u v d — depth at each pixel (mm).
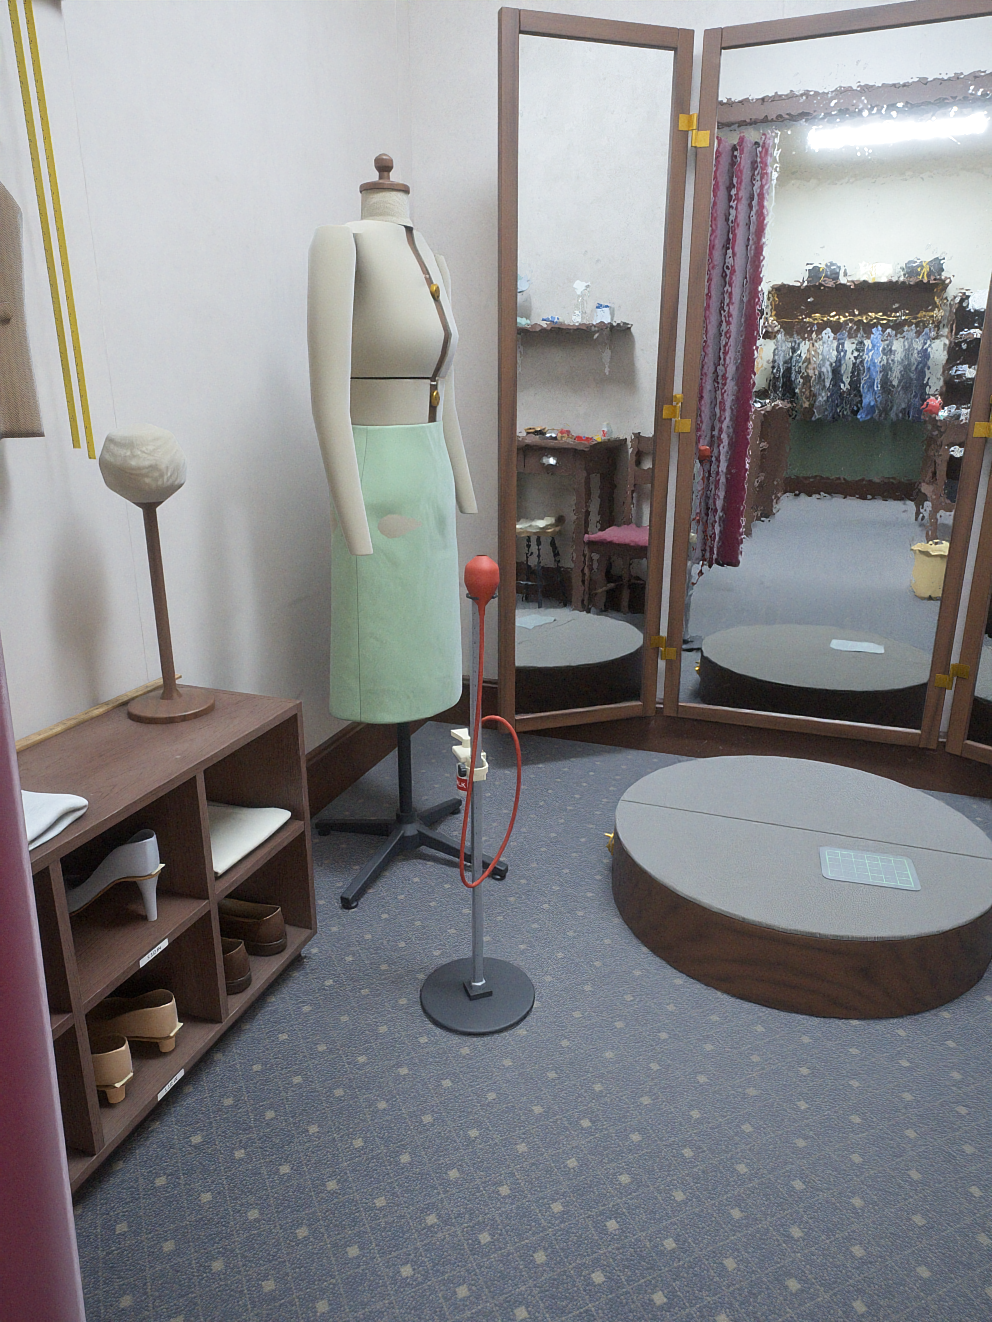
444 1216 1271
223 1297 1162
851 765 2624
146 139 1638
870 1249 1224
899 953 1614
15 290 1321
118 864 1357
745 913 1666
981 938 1705
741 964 1685
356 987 1743
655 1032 1623
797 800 2108
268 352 2044
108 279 1586
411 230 1810
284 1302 1155
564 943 1876
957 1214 1276
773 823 2001
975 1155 1371
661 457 2508
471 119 2508
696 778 2224
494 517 2815
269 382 2059
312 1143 1391
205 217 1804
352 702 1932
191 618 1887
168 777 1345
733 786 2180
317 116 2133
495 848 2254
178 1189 1315
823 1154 1371
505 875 2121
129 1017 1446
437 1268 1198
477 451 2773
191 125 1742
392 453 1806
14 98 1381
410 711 1945
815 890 1740
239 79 1860
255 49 1898
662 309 2394
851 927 1624
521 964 1810
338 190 2249
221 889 1493
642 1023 1645
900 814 2041
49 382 1491
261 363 2024
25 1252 556
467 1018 1638
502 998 1690
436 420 1908
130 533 1697
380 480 1803
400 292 1713
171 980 1550
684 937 1755
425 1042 1599
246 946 1712
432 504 1882
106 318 1591
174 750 1442
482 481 2795
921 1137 1402
